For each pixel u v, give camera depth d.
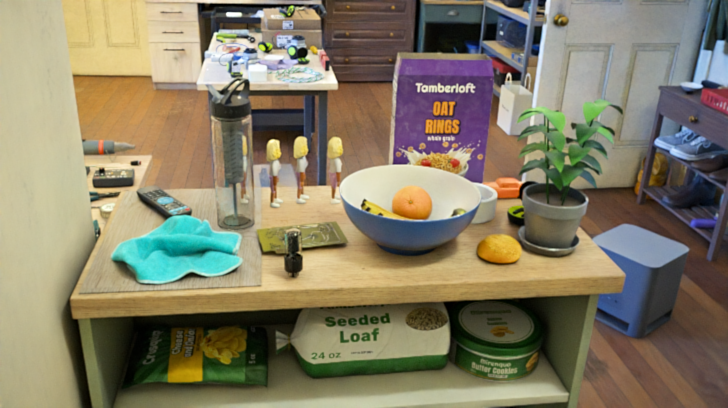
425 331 1.258
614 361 2.402
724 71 3.446
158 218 1.269
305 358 1.244
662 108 3.460
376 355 1.254
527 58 4.826
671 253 2.512
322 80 3.010
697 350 2.479
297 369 1.299
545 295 1.129
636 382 2.298
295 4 5.880
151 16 5.328
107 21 5.775
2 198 0.821
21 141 0.889
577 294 1.138
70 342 1.083
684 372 2.357
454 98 1.309
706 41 3.332
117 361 1.233
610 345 2.490
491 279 1.105
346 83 5.995
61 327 1.038
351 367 1.259
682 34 3.585
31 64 0.935
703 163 3.178
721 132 3.016
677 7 3.518
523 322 1.335
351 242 1.209
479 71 1.293
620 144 3.807
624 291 2.513
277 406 1.202
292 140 4.514
